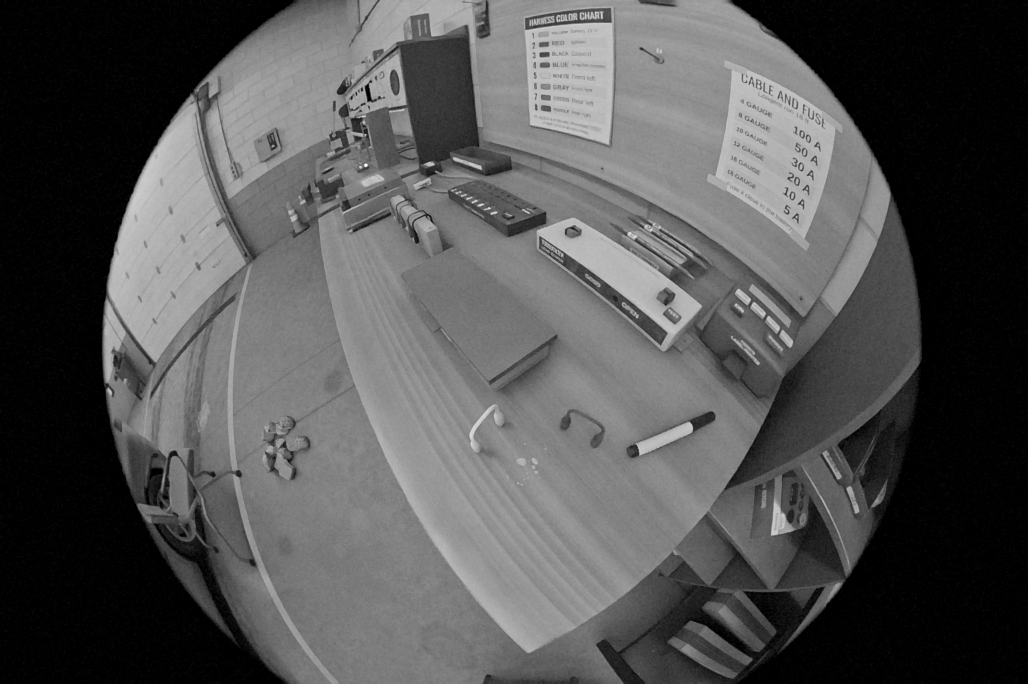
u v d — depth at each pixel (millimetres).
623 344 392
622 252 448
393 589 792
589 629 665
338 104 2032
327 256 591
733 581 368
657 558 219
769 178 269
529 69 517
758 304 332
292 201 2578
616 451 304
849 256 184
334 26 955
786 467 201
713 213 424
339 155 1474
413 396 360
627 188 576
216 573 473
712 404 324
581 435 320
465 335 357
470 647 630
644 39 245
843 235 175
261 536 818
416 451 315
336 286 512
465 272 430
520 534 255
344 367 1481
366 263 548
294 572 741
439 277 427
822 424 165
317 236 2550
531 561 236
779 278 354
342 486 1075
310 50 1088
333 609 661
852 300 193
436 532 257
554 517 265
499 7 357
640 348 387
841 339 203
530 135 716
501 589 216
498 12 379
